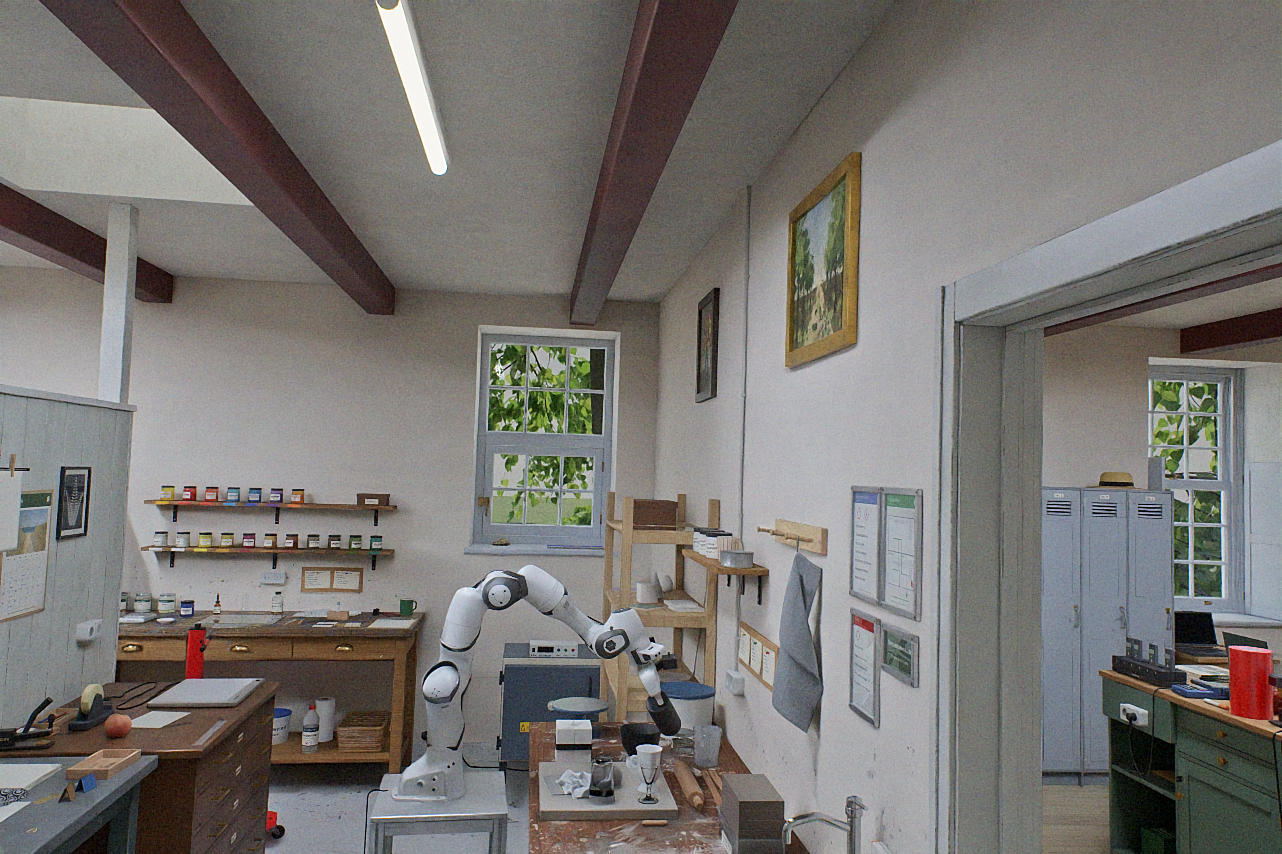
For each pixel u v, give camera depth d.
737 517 3.642
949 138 1.887
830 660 2.483
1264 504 6.729
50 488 3.576
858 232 2.385
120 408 4.102
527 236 4.521
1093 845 4.907
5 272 5.722
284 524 5.831
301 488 5.853
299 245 4.128
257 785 3.852
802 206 2.816
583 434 6.472
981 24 1.774
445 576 5.926
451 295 6.017
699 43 2.068
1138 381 6.527
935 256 1.927
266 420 5.849
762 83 2.681
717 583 3.974
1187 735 4.126
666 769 3.253
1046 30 1.545
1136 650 4.596
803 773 2.684
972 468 1.778
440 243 4.726
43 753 3.118
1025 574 1.780
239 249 5.032
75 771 2.863
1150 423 7.014
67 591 3.742
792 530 2.815
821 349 2.572
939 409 1.832
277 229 4.566
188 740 3.272
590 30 2.396
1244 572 6.914
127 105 3.039
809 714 2.546
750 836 2.468
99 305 5.772
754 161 3.341
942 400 1.833
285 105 2.977
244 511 5.808
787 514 2.943
